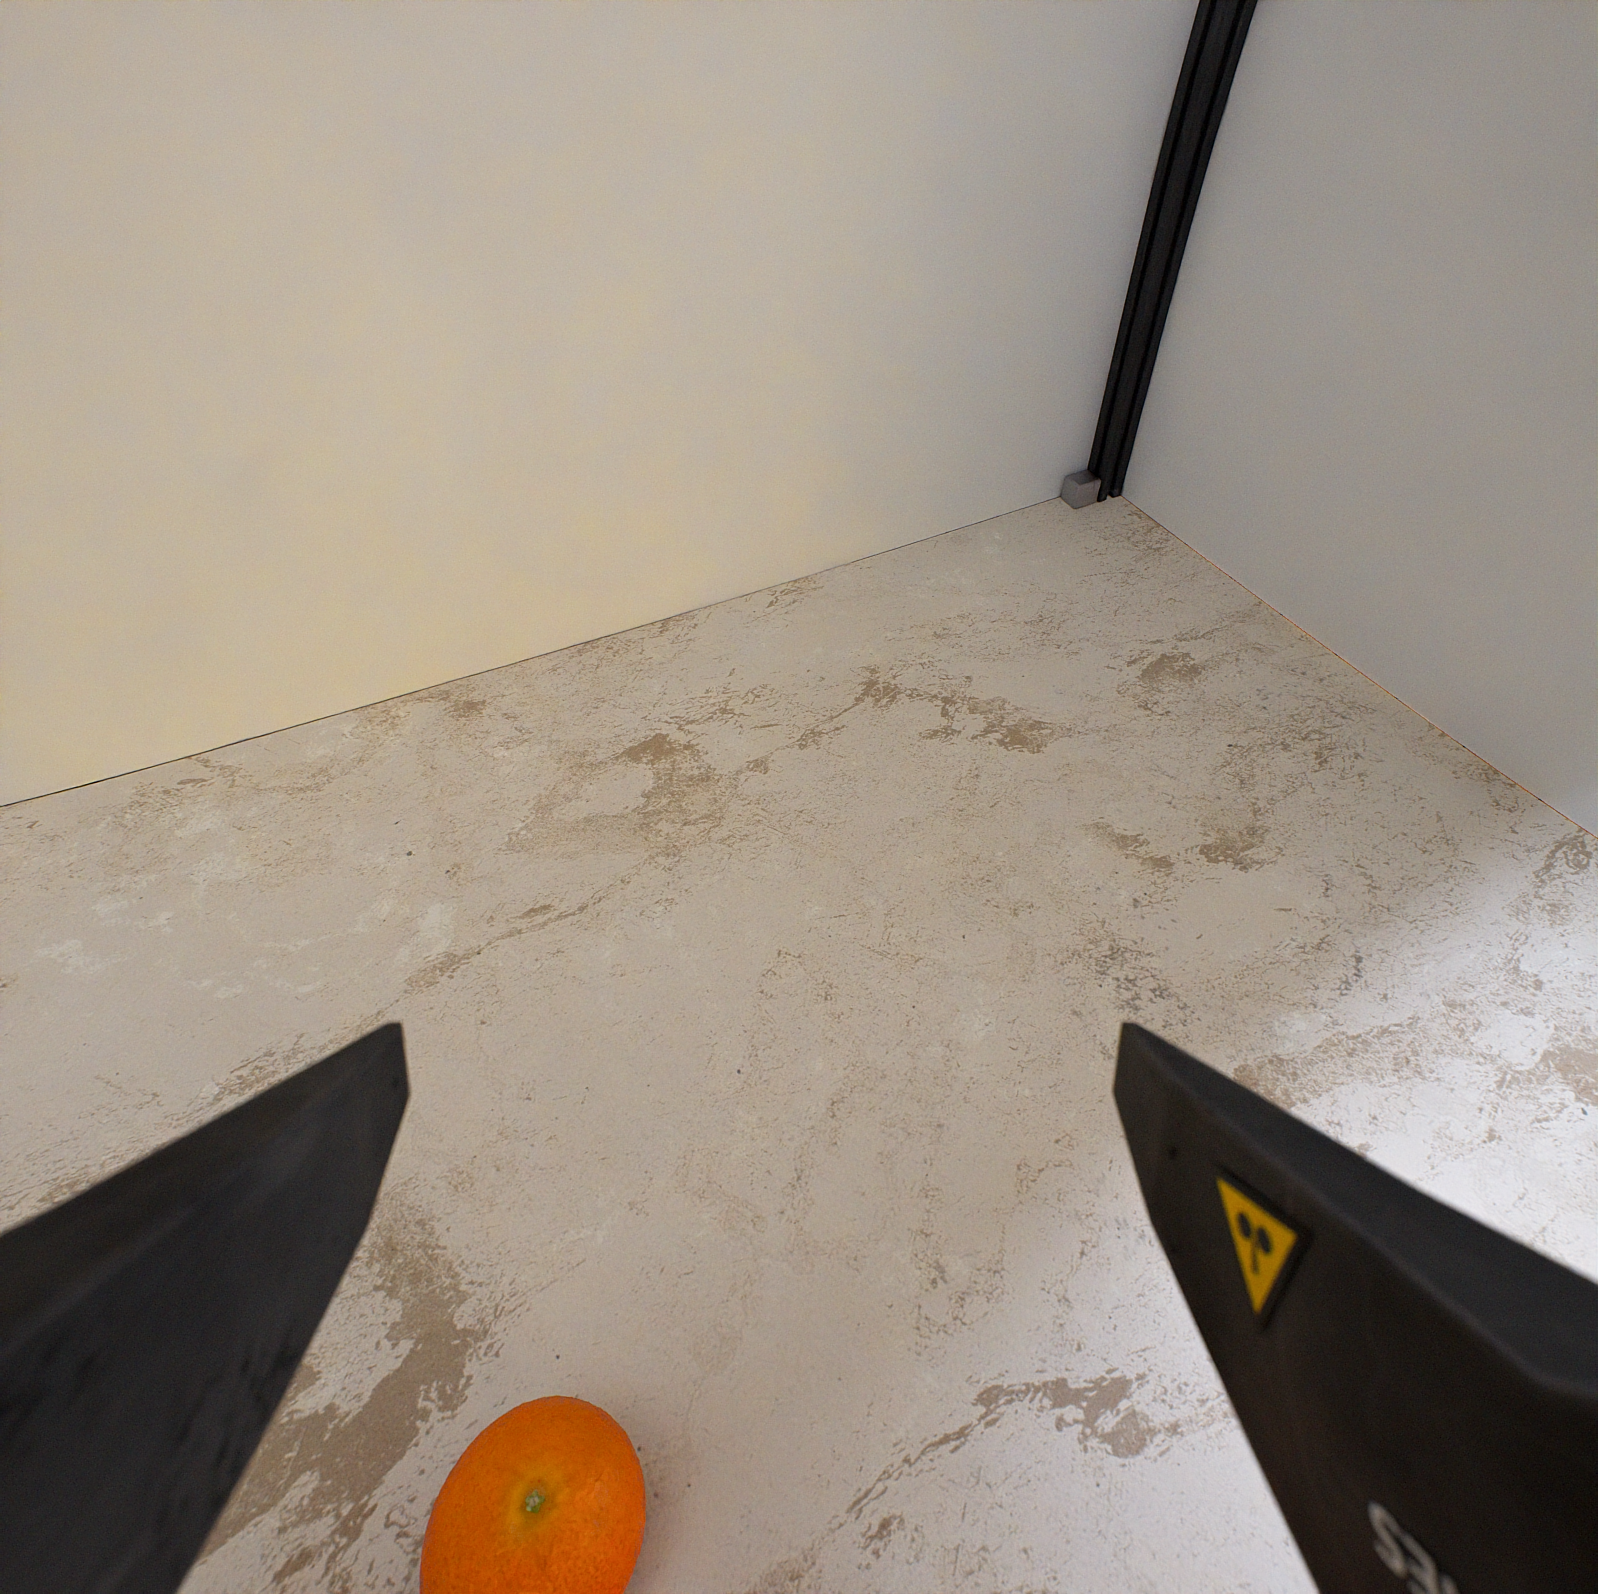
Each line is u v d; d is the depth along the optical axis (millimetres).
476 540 562
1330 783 561
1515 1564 74
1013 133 554
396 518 535
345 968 481
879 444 643
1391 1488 83
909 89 515
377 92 425
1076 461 734
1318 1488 91
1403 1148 427
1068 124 566
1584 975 483
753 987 474
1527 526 512
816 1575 335
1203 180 605
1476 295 502
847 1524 343
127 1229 81
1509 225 485
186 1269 85
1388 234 527
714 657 631
